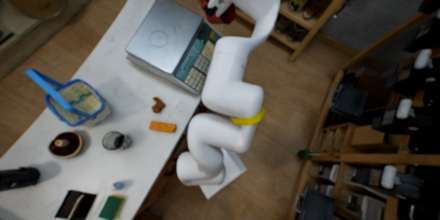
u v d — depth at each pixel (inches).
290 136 69.52
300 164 67.59
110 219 32.04
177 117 36.59
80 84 34.25
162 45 33.78
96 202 33.35
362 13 62.74
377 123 34.91
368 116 62.97
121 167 34.50
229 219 63.37
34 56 72.79
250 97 15.56
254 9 18.42
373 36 66.67
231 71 16.13
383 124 32.86
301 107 71.90
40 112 68.91
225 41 16.42
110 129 35.80
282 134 69.58
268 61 75.45
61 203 33.27
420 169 29.05
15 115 68.53
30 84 70.74
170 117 36.55
